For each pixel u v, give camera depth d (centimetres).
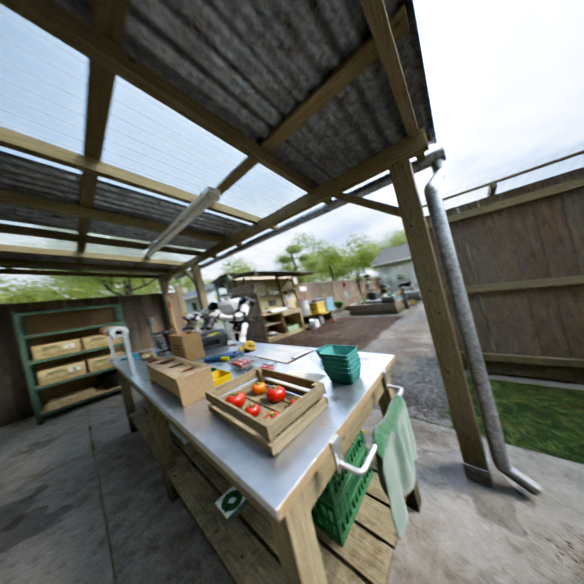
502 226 164.4
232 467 40.1
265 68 64.9
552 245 149.4
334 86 69.7
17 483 131.2
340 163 112.5
